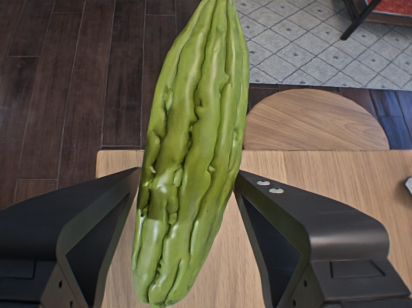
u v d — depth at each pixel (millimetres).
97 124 1103
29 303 60
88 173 1034
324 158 307
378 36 1429
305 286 73
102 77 1176
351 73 1315
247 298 251
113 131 1099
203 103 107
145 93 1170
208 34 107
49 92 1129
